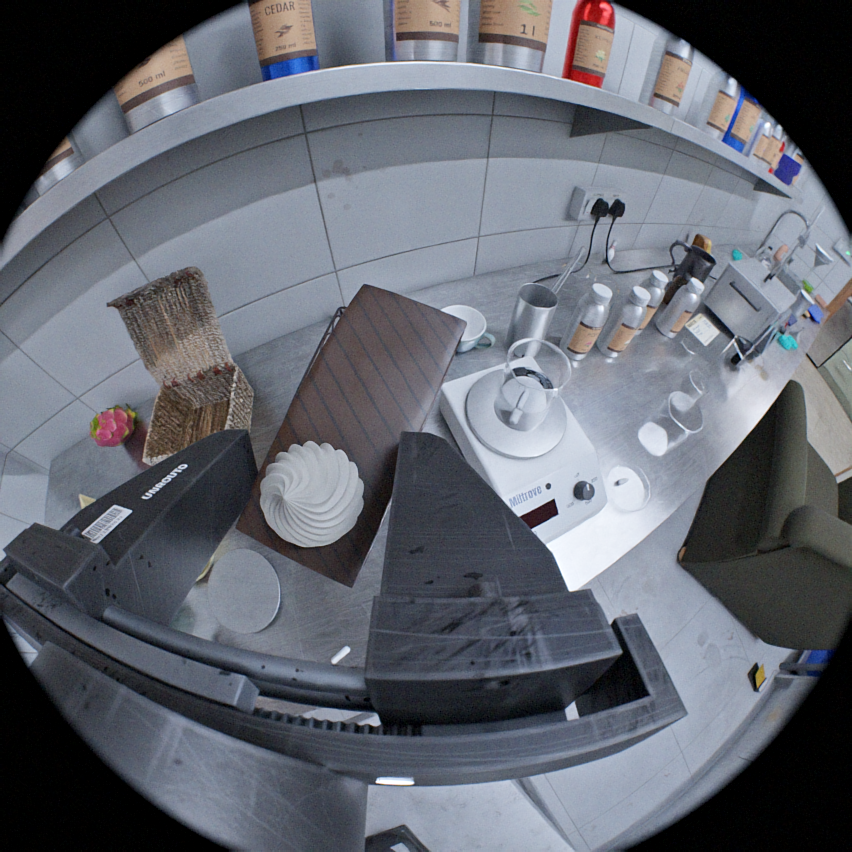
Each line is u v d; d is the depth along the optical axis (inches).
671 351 22.44
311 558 4.17
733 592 33.91
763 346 20.99
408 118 12.81
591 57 7.27
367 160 14.34
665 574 44.65
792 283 38.00
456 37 5.93
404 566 2.17
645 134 16.76
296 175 13.40
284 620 13.50
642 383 20.63
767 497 29.60
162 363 15.88
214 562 14.67
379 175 15.47
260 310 19.84
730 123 11.79
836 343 60.01
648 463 17.59
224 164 10.90
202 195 11.61
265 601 13.40
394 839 7.74
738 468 42.78
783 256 39.24
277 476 3.62
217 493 3.42
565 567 14.87
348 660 12.72
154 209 10.59
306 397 4.68
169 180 9.90
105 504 2.35
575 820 23.80
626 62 10.63
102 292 11.96
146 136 4.44
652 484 16.91
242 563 14.25
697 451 17.93
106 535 1.97
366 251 19.92
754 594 29.61
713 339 23.74
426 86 6.82
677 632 39.24
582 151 17.69
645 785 25.21
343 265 20.08
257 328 20.93
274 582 13.90
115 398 17.93
